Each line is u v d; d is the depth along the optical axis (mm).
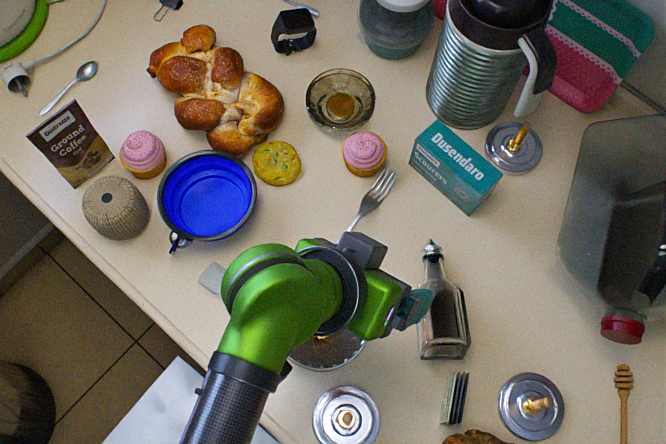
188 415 922
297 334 407
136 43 953
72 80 927
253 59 943
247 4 983
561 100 917
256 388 380
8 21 896
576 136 894
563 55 884
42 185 861
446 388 735
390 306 486
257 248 409
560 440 735
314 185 862
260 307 382
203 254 823
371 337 485
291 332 397
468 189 789
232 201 850
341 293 455
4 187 1439
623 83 889
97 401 1592
